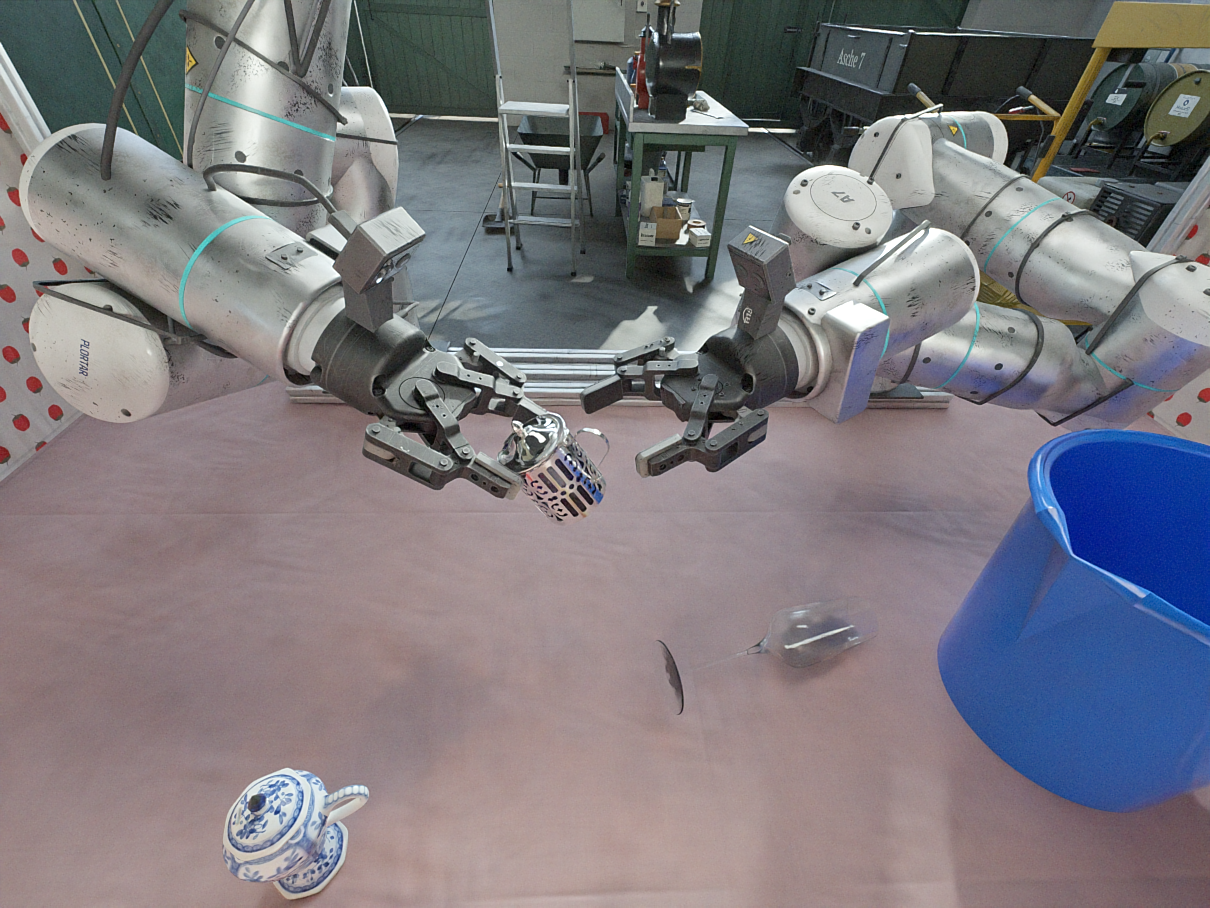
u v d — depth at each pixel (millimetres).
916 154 725
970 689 558
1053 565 441
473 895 447
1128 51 2333
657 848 476
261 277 352
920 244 478
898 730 562
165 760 515
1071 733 474
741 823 493
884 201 503
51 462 818
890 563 732
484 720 553
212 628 620
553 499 401
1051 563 446
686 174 4262
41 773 504
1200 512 530
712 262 3425
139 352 379
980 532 783
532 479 386
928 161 724
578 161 3193
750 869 467
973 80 4255
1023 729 511
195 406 938
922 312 464
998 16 6777
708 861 470
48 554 690
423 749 530
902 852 482
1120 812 513
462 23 6815
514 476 378
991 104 4213
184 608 638
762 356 427
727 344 434
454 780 510
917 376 607
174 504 763
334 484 805
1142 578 582
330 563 695
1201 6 2019
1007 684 512
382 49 6949
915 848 484
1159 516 551
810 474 865
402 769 516
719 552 734
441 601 658
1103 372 596
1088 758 476
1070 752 485
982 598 545
